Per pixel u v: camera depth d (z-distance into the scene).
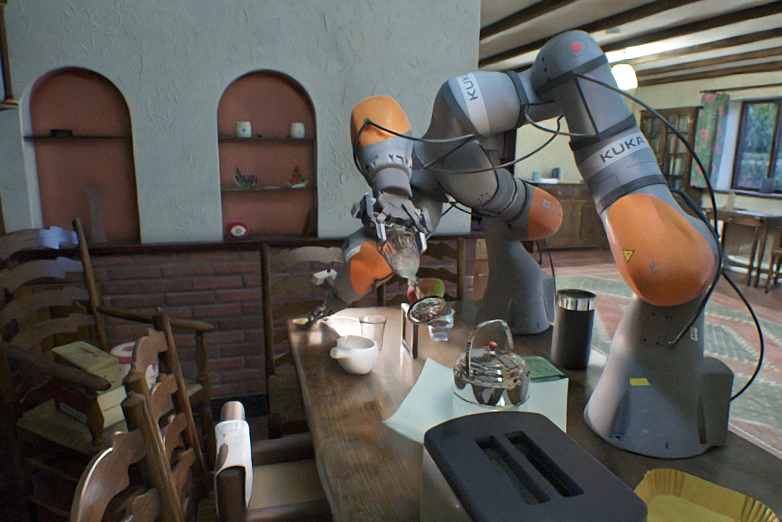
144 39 2.058
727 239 5.853
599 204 0.969
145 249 2.181
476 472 0.604
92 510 0.572
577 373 1.296
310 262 2.440
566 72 0.927
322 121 2.333
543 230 1.513
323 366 1.318
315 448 0.966
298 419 1.669
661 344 0.942
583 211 6.747
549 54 0.952
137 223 2.313
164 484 0.782
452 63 2.444
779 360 3.269
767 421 2.506
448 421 0.718
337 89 2.321
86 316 1.887
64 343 2.182
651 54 4.833
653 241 0.868
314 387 1.201
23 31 1.932
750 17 3.203
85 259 1.877
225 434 1.068
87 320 1.890
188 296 2.309
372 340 1.307
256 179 2.350
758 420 2.516
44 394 1.723
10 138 1.999
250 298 2.393
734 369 3.130
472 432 0.691
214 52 2.144
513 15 3.590
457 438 0.676
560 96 0.965
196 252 2.278
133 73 2.075
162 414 1.680
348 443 0.974
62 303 1.805
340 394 1.169
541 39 4.381
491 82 0.992
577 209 6.718
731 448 0.961
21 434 1.586
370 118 1.025
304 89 2.305
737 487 0.845
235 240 2.325
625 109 0.948
